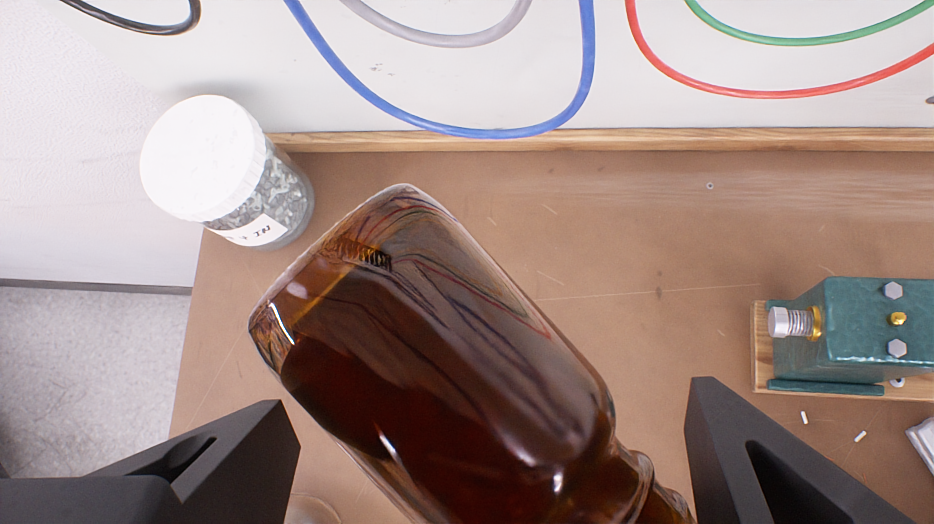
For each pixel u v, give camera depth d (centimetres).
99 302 160.8
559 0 34.0
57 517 8.7
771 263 45.3
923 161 44.8
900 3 31.6
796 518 11.2
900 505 40.2
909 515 40.0
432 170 52.1
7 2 42.0
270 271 52.9
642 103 43.9
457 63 40.9
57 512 8.8
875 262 43.9
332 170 53.9
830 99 41.1
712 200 47.1
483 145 50.3
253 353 51.5
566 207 49.2
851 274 44.0
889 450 41.1
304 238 52.9
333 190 53.5
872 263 43.9
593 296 47.2
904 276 43.3
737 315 44.9
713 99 42.5
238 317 52.5
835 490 10.4
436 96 45.4
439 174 51.9
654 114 45.2
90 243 110.8
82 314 161.0
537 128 36.7
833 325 32.1
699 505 12.8
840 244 44.6
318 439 48.8
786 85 40.0
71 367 158.1
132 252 115.1
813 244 45.0
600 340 46.4
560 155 50.3
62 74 51.4
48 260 129.1
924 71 37.1
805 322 33.6
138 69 44.8
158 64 43.9
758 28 34.8
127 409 152.4
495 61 40.3
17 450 155.8
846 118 43.3
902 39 34.4
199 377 51.9
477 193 50.9
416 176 52.3
